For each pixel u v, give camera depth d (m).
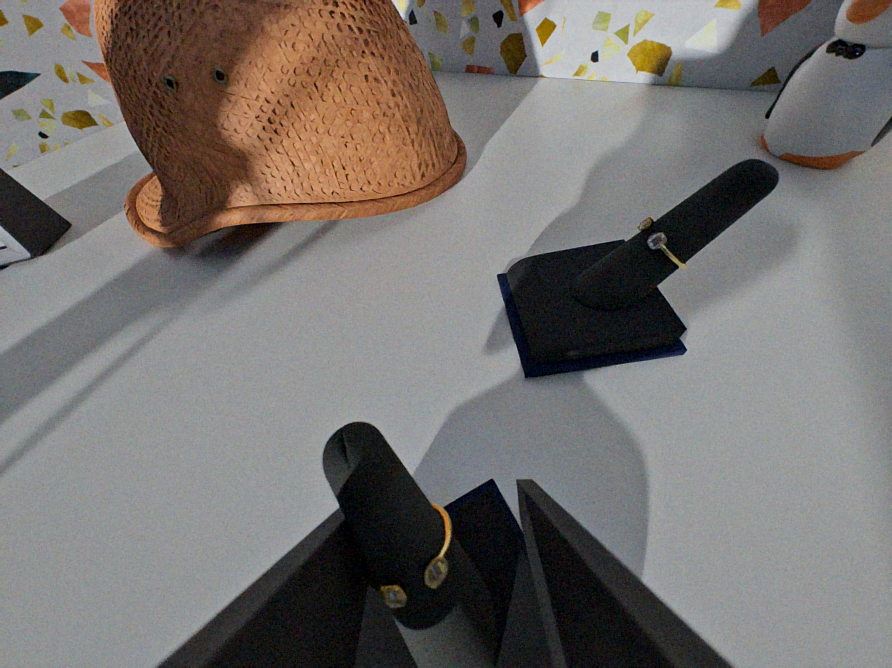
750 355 0.120
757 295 0.135
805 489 0.094
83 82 0.408
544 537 0.063
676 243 0.104
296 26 0.140
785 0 0.202
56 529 0.120
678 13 0.232
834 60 0.151
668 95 0.251
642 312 0.120
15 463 0.140
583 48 0.279
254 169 0.168
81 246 0.249
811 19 0.201
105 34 0.145
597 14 0.258
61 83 0.396
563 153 0.224
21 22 0.358
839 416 0.104
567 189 0.198
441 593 0.065
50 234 0.255
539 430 0.115
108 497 0.125
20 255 0.240
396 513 0.061
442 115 0.203
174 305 0.189
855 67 0.146
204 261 0.211
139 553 0.111
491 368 0.133
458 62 0.352
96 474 0.131
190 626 0.097
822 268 0.138
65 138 0.416
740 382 0.115
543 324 0.124
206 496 0.119
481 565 0.082
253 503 0.115
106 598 0.104
